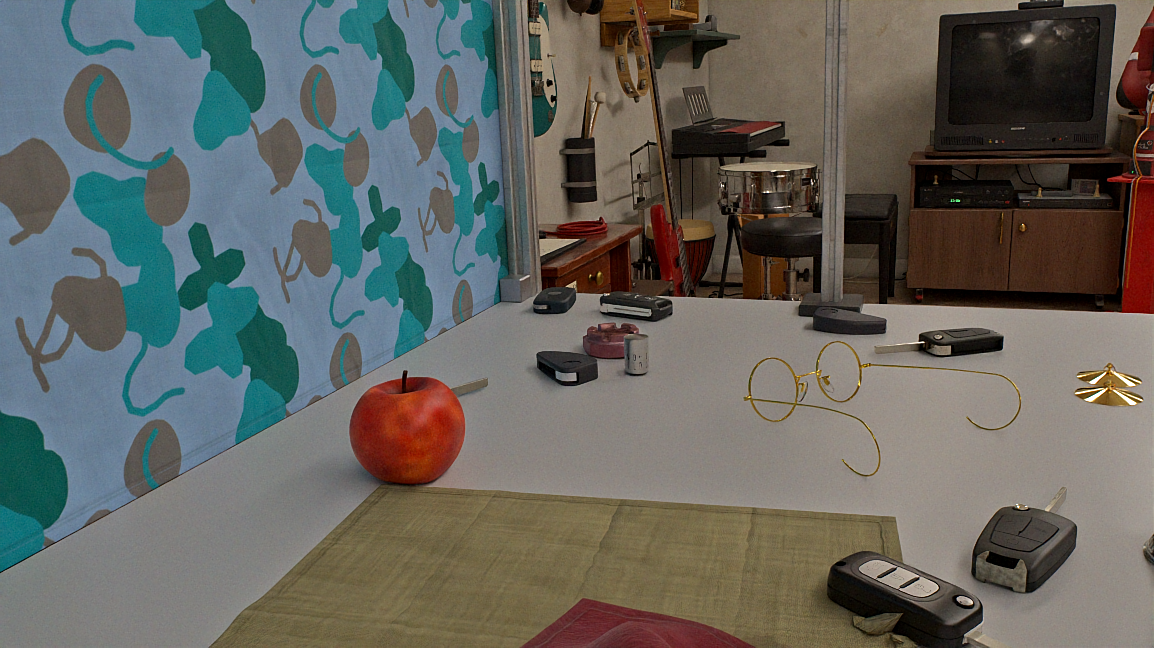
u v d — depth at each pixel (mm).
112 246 578
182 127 627
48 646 443
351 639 433
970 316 946
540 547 513
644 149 4027
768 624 432
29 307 526
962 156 4287
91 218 562
